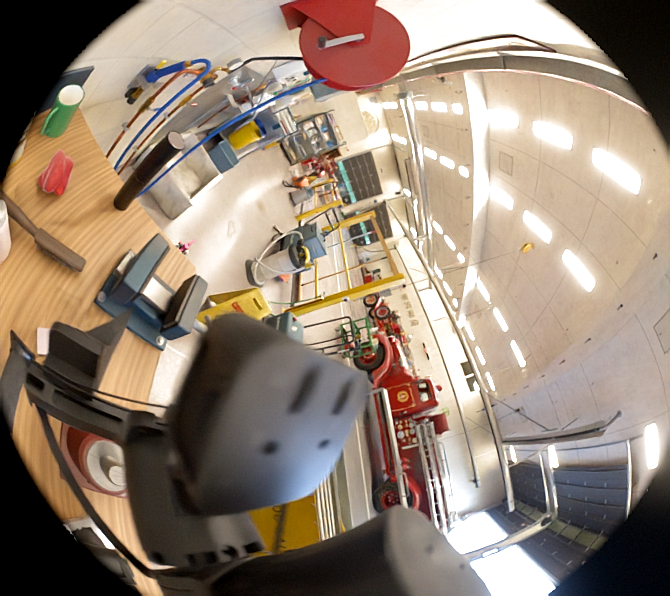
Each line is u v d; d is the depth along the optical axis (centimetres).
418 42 86.6
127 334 27.3
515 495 547.7
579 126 128.4
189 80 44.8
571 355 304.6
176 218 134.5
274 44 50.8
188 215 149.2
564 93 106.7
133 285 22.1
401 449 435.6
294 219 456.6
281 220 375.7
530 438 506.3
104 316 22.7
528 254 493.9
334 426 5.1
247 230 248.2
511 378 749.4
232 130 212.9
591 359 269.4
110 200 24.6
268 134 284.7
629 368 133.6
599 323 209.0
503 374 831.5
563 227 311.2
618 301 153.0
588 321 281.8
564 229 309.9
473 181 566.1
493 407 852.1
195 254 152.4
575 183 220.2
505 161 425.7
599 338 209.2
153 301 30.3
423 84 571.3
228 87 82.9
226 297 149.9
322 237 314.3
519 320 633.6
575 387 326.1
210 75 44.5
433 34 64.1
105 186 22.5
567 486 217.9
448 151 726.2
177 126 92.8
